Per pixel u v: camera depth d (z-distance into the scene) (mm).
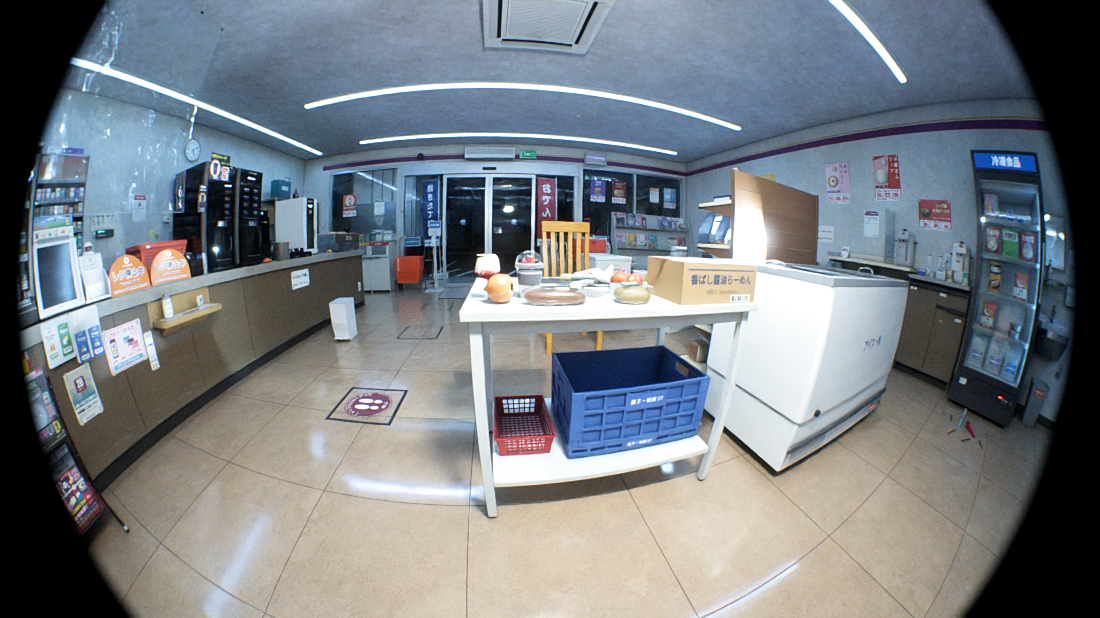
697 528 750
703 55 1929
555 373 1190
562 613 497
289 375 1639
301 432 1105
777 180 3437
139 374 484
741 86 2279
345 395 1539
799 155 2937
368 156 4788
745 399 1141
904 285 883
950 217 957
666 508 870
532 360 2291
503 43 1995
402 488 931
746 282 826
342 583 460
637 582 582
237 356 1373
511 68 2515
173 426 667
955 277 889
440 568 616
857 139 1955
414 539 708
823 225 2738
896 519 370
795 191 1459
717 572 553
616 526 815
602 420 944
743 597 433
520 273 842
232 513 488
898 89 1011
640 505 902
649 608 485
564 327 768
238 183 1367
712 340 1406
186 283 902
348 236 3363
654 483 1010
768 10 1087
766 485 866
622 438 973
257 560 380
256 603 235
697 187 5487
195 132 1635
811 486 770
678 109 3158
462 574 608
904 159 1391
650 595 528
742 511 773
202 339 1039
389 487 921
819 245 2836
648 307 771
